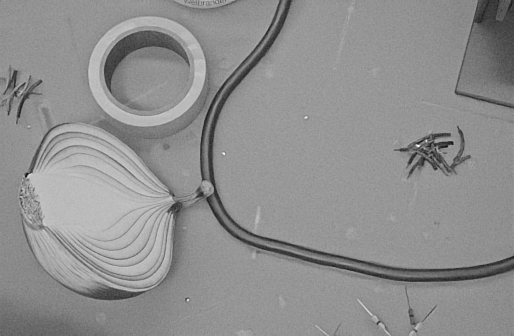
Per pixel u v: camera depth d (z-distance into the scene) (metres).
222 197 0.529
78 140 0.505
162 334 0.513
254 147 0.534
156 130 0.525
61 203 0.480
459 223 0.521
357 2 0.552
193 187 0.530
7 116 0.543
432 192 0.525
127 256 0.486
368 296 0.514
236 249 0.522
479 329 0.508
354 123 0.536
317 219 0.524
